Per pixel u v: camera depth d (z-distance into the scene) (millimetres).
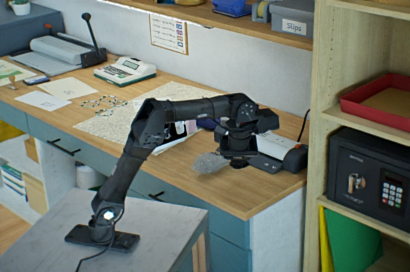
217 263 2032
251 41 2455
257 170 2035
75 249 1698
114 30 3058
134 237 1733
